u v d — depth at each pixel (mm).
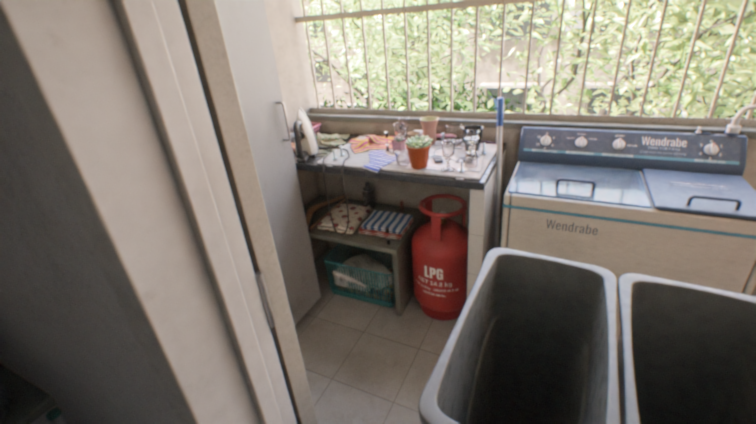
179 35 388
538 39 6756
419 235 1825
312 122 2191
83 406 773
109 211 349
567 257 1395
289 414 659
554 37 6813
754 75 3376
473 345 845
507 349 1043
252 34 1393
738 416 765
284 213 1691
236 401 534
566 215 1328
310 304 1977
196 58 423
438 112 1903
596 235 1314
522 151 1656
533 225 1397
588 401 770
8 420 695
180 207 415
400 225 1891
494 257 911
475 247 1553
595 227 1303
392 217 1971
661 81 4183
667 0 1359
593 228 1308
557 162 1608
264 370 563
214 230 446
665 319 812
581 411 805
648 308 817
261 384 561
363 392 1592
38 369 803
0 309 715
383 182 2181
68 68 306
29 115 317
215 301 476
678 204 1193
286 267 1754
